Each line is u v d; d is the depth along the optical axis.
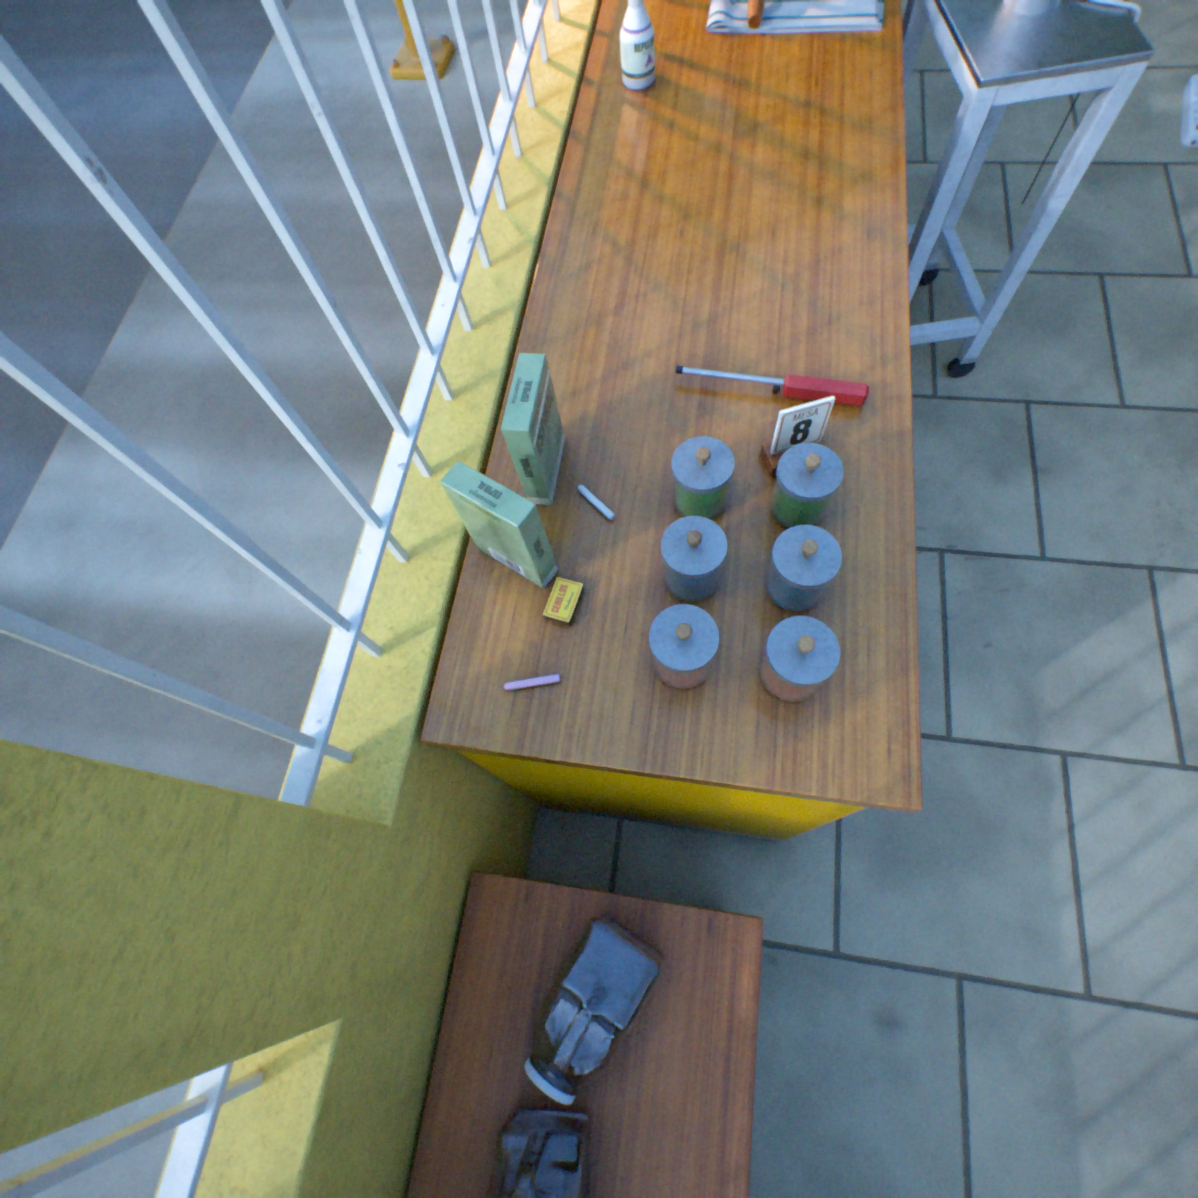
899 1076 1.337
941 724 1.586
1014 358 1.957
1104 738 1.540
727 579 0.856
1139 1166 1.249
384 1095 0.843
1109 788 1.499
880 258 1.035
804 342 0.988
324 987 0.661
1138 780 1.499
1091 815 1.482
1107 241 2.089
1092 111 1.293
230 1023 0.521
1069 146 1.365
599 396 0.987
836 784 0.749
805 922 1.456
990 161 2.267
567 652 0.840
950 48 1.286
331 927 0.663
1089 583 1.681
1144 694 1.568
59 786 0.357
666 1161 0.917
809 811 0.946
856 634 0.813
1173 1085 1.290
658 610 0.849
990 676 1.618
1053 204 1.445
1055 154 2.251
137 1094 0.433
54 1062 0.370
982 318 1.750
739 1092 0.939
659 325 1.027
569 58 1.305
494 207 1.164
